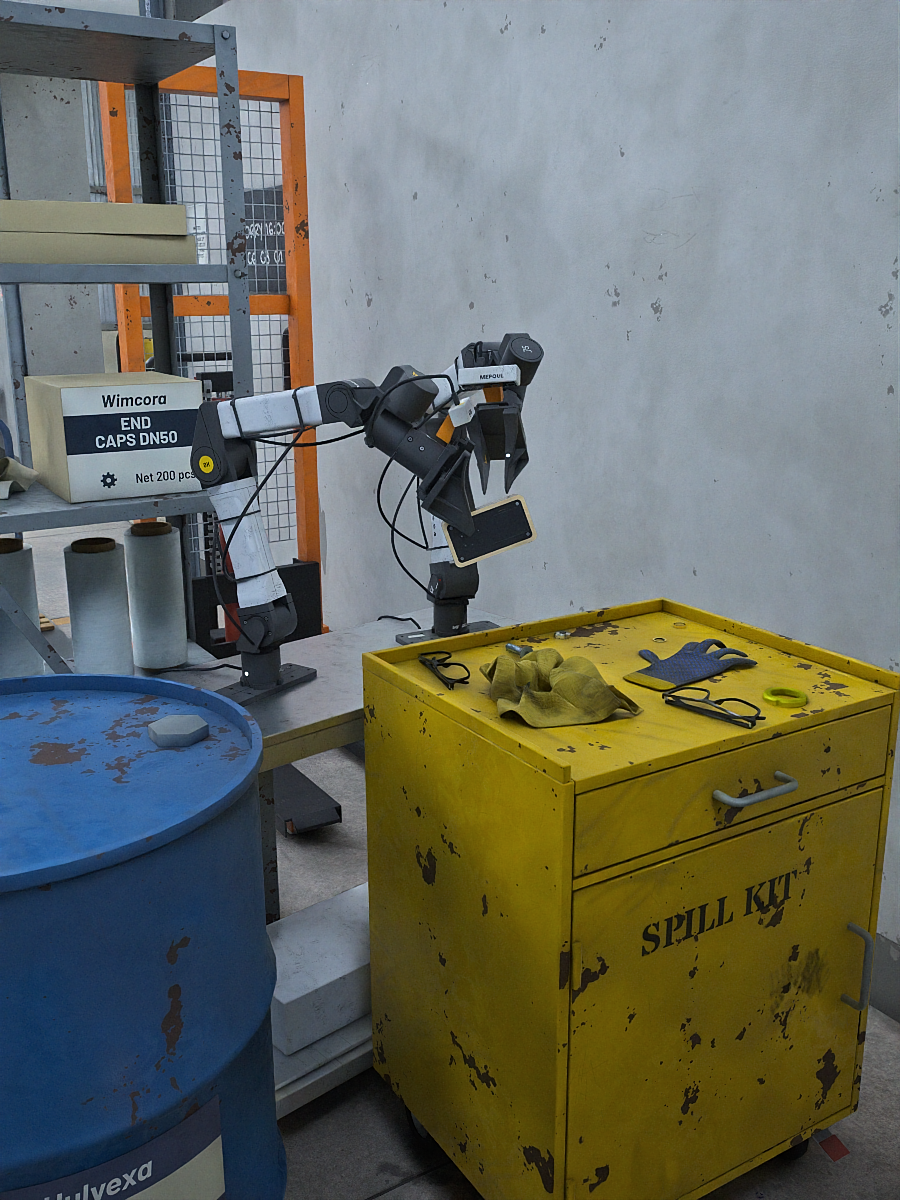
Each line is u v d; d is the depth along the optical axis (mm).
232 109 1924
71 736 1374
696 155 2336
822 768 1556
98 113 10738
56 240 1884
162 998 1136
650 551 2633
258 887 1298
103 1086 1110
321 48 3636
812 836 1578
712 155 2299
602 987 1421
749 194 2232
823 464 2173
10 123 7511
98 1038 1096
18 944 1036
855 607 2157
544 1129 1456
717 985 1541
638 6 2416
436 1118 1724
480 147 2976
